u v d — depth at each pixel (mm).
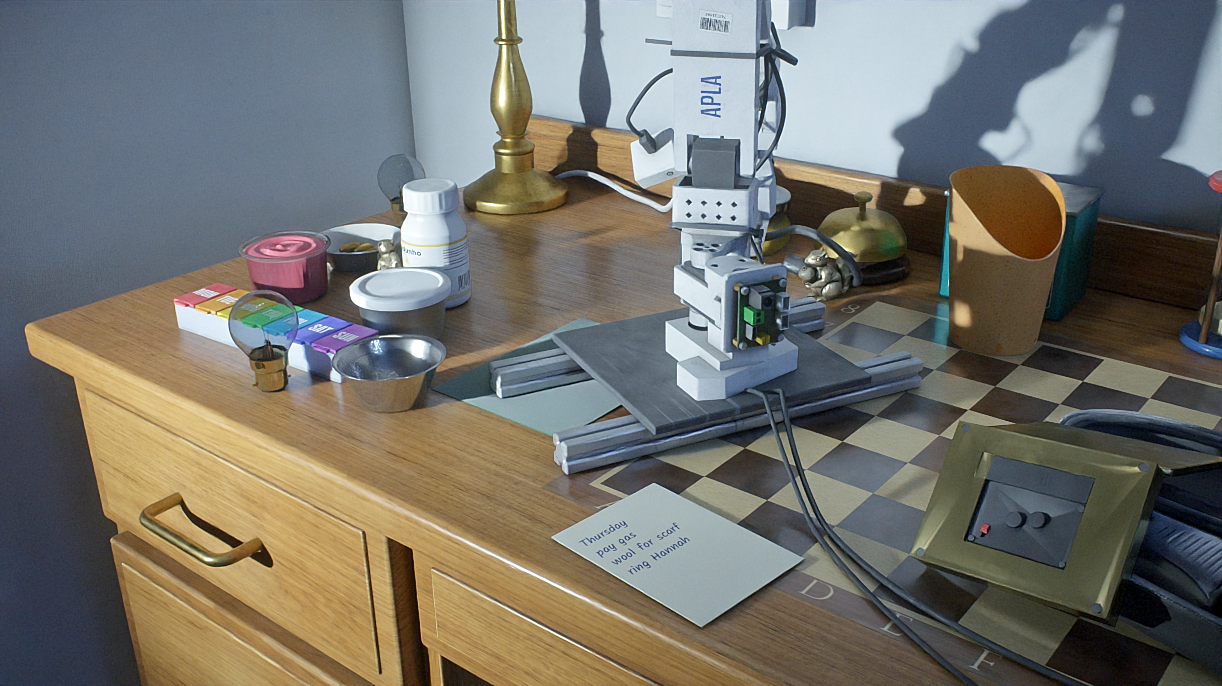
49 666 1247
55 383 1175
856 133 1075
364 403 776
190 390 812
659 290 974
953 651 544
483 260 1049
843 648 547
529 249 1075
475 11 1330
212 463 830
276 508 792
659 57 1188
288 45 1292
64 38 1100
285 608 830
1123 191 941
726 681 542
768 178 885
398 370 814
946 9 984
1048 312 899
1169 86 894
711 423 733
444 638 711
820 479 688
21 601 1203
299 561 795
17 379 1144
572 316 925
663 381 751
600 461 701
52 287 1149
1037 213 858
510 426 756
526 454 722
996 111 985
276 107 1299
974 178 862
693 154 758
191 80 1211
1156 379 805
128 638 1315
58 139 1118
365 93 1390
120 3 1134
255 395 803
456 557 649
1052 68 945
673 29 721
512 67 1153
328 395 801
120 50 1145
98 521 1250
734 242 778
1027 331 838
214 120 1243
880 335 881
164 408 817
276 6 1268
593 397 791
